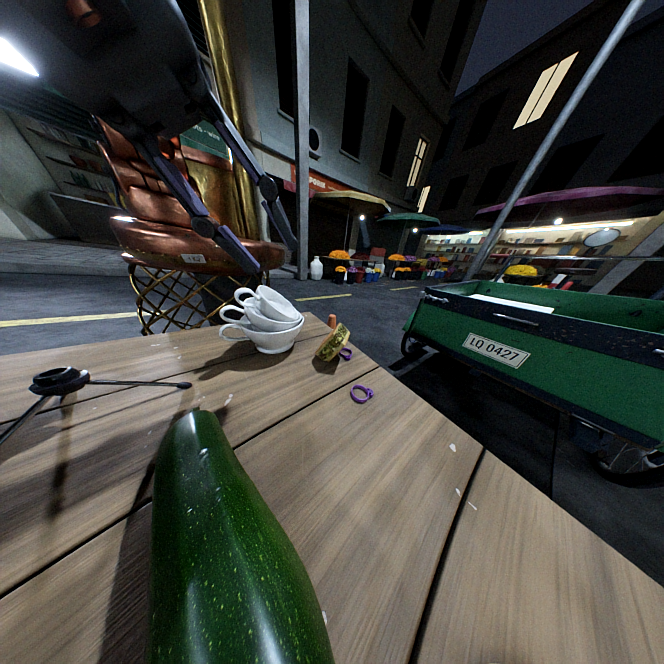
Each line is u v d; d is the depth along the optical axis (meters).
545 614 0.117
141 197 0.442
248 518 0.097
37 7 0.076
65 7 0.078
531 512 0.152
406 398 0.231
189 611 0.077
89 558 0.116
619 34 2.045
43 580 0.112
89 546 0.119
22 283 2.235
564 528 0.149
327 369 0.265
